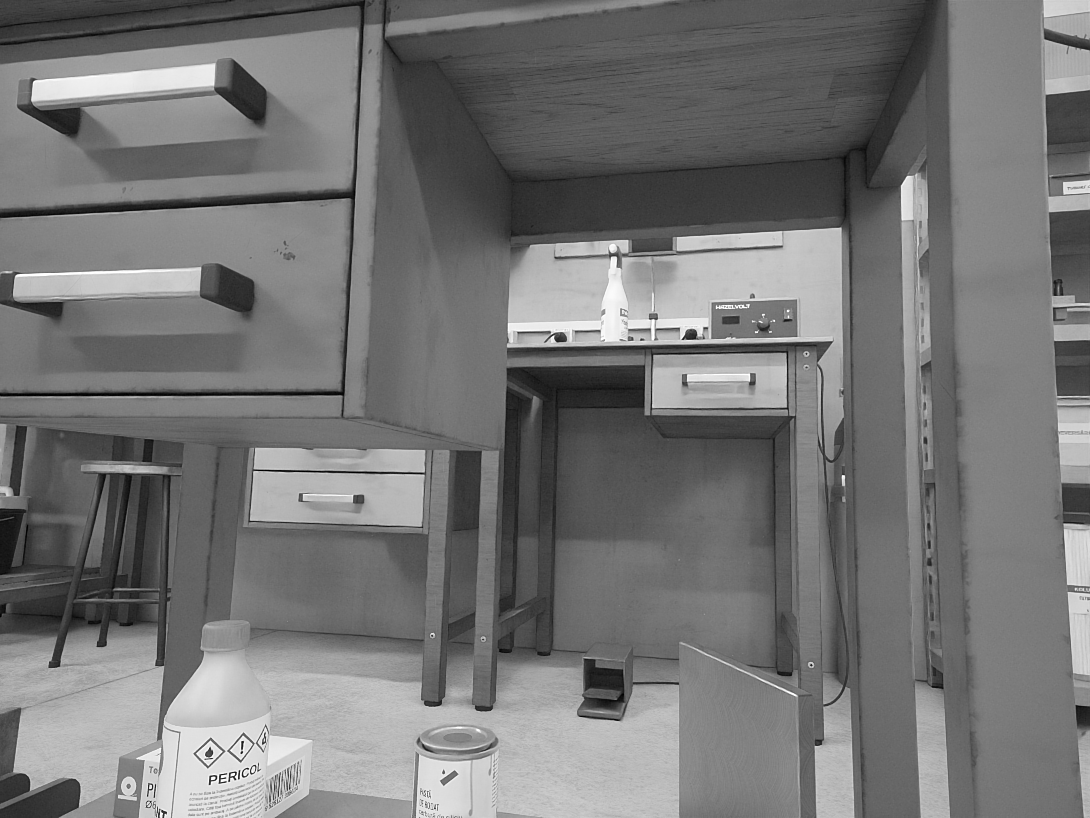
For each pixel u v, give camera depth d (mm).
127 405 492
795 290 2327
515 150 714
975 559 370
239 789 535
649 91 606
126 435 669
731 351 1655
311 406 462
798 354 1622
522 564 2423
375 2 485
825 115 638
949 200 395
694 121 652
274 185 487
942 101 410
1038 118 387
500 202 739
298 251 477
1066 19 1892
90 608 2662
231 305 463
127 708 1670
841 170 710
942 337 404
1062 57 1883
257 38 502
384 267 481
